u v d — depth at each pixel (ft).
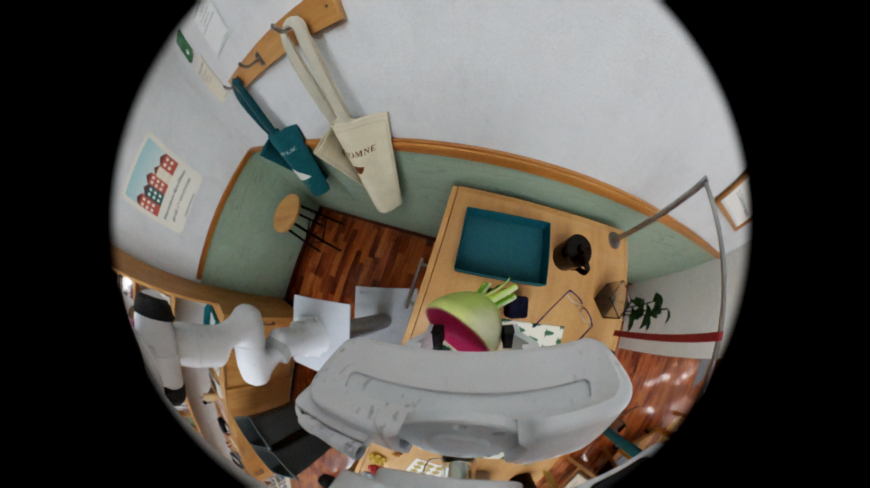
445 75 0.912
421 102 1.173
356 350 0.353
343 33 0.669
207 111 1.280
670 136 0.372
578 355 0.232
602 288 1.207
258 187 3.303
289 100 1.317
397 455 0.799
